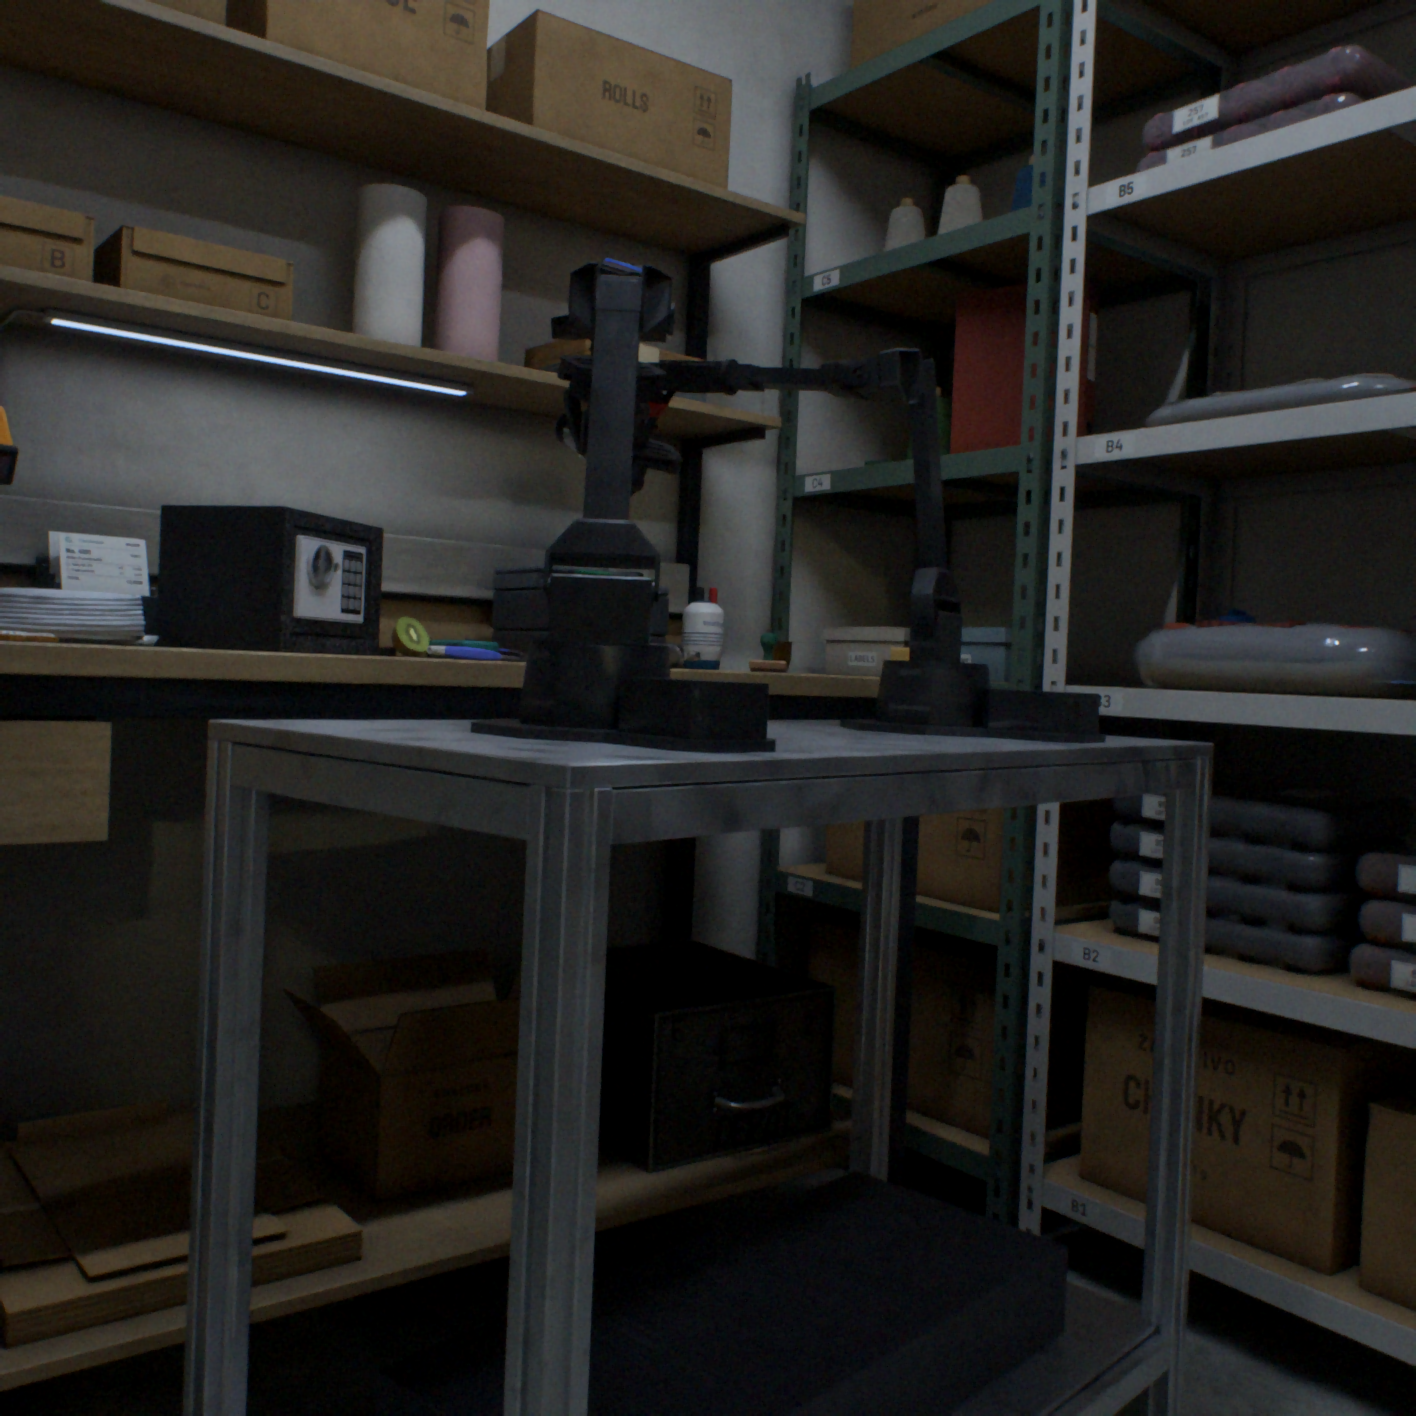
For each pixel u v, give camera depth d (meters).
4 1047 1.813
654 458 1.792
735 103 2.521
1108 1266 2.073
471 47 1.893
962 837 2.259
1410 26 2.101
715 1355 1.267
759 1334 1.310
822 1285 1.421
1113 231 2.133
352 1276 1.488
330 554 1.625
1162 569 2.429
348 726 1.156
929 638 1.529
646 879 2.459
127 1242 1.458
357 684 1.461
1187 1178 1.582
